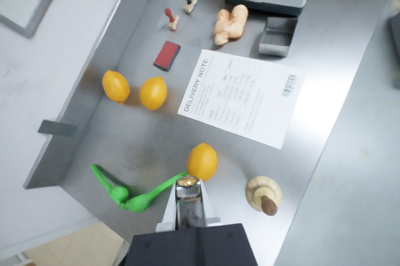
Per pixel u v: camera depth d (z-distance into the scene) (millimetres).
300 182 387
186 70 518
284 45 447
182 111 497
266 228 390
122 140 539
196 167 386
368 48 1154
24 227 557
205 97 484
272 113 427
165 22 572
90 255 1469
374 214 1001
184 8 539
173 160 480
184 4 563
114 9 520
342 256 1008
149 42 577
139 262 153
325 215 1064
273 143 415
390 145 1034
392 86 1081
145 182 493
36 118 469
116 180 521
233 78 471
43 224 612
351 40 407
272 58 452
